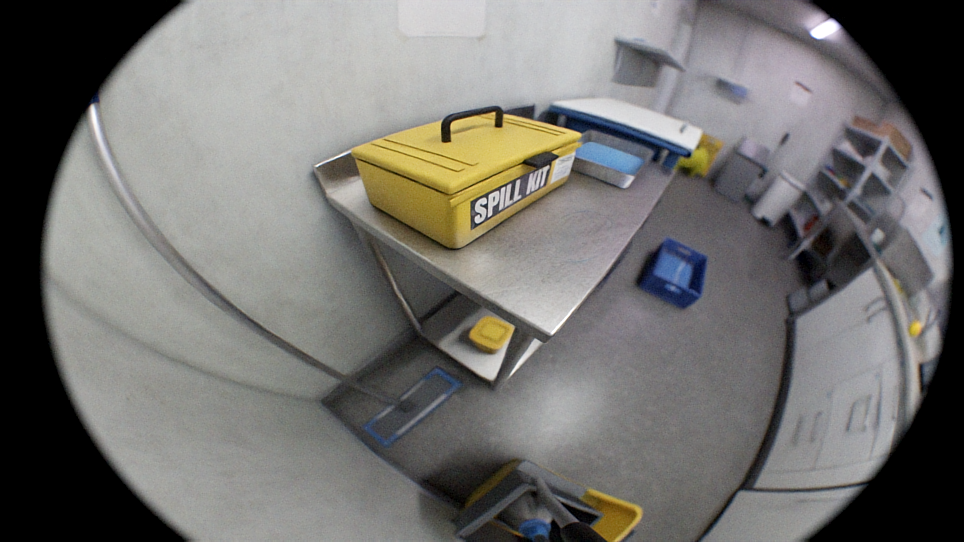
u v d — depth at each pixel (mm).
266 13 92
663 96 2102
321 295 561
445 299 1123
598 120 620
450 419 867
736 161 1868
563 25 459
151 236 139
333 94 289
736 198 2138
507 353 440
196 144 172
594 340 1125
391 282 645
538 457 770
